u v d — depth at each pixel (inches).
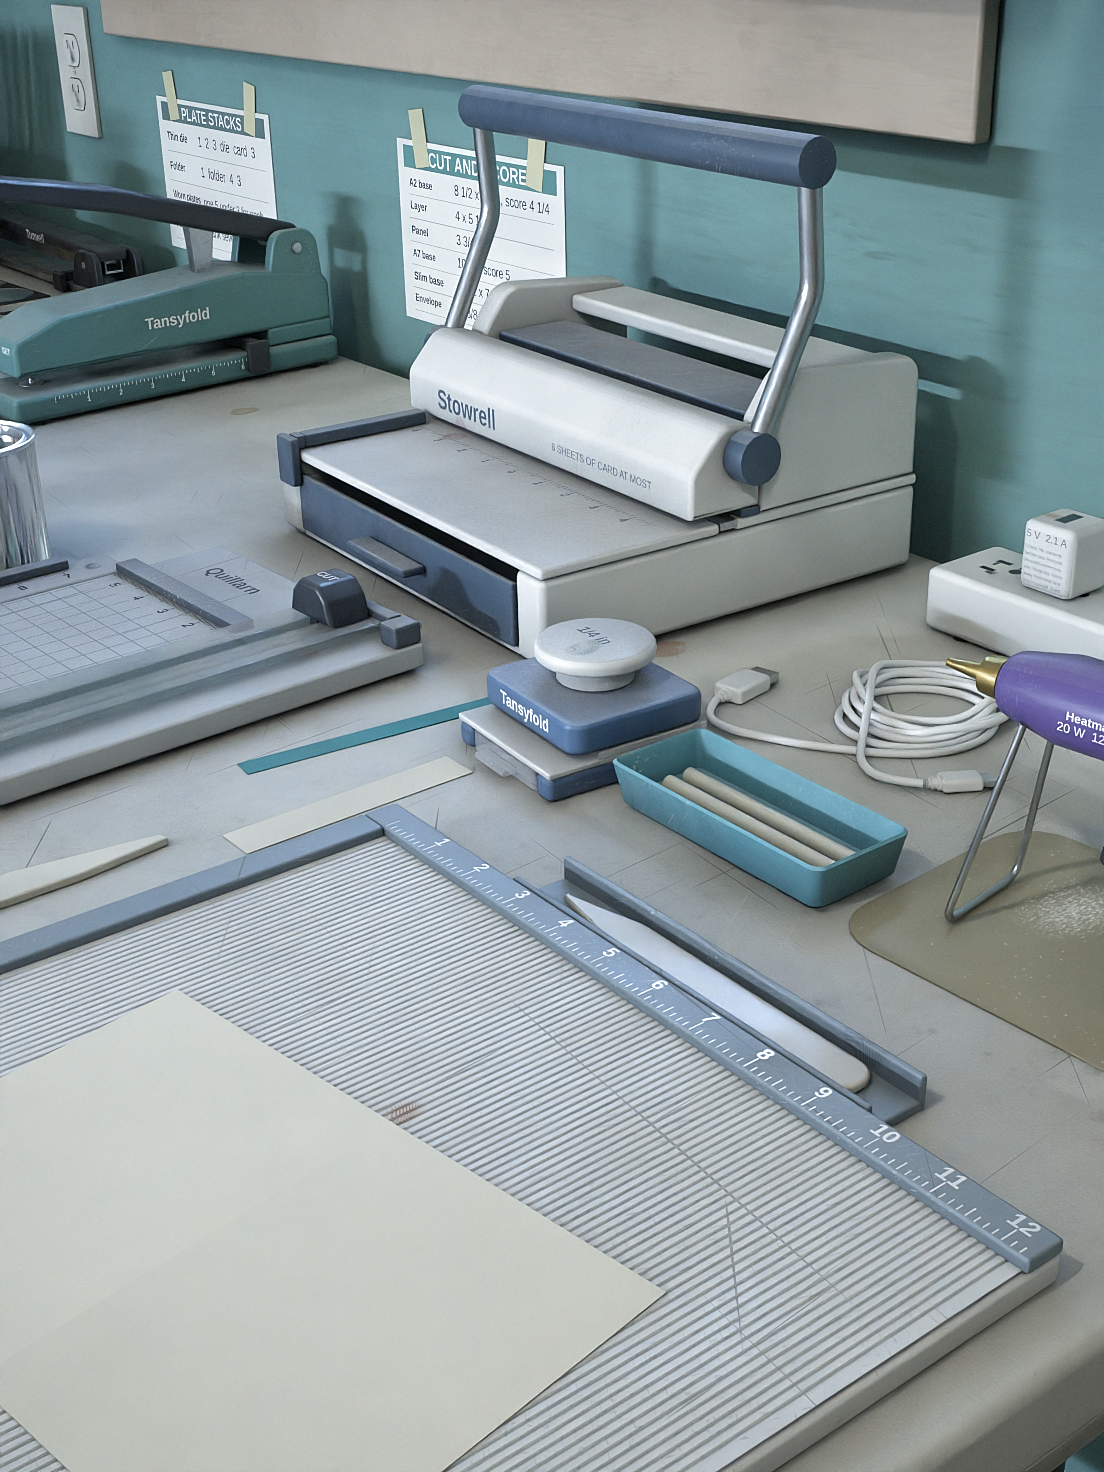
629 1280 19.22
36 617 36.18
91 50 67.17
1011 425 38.13
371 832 27.99
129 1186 20.76
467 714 31.82
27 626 35.76
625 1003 23.92
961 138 36.38
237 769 31.31
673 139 35.80
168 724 31.58
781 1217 20.14
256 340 54.34
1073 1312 19.31
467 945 25.31
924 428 40.07
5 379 52.17
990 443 38.71
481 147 42.07
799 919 26.54
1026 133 35.83
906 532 38.77
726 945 25.94
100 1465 17.14
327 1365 18.22
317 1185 20.71
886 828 27.42
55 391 50.90
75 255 65.62
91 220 71.34
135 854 28.52
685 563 35.53
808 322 34.52
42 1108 22.10
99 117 68.17
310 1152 21.24
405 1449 17.24
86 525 43.12
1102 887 27.11
